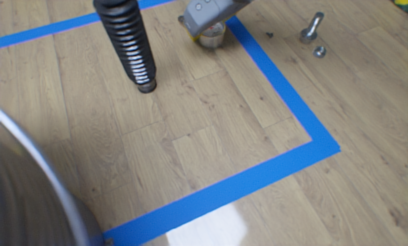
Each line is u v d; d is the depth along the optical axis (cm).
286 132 32.2
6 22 42.6
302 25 42.9
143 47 26.6
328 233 26.1
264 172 29.4
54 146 30.8
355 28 42.6
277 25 42.9
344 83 36.4
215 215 26.9
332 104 34.5
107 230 26.0
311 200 27.8
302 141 31.5
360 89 35.9
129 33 24.1
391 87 36.1
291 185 28.6
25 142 11.8
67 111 33.5
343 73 37.4
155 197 27.8
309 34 38.9
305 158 30.3
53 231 13.5
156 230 26.0
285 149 30.9
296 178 29.1
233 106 34.2
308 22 43.3
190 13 28.2
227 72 37.3
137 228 26.1
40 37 40.8
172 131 32.1
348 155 30.6
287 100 34.7
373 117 33.5
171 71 37.3
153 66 30.5
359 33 42.0
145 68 29.3
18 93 34.9
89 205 27.3
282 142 31.4
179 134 31.9
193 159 30.1
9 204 10.3
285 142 31.4
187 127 32.4
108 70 37.3
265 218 26.8
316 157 30.4
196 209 27.1
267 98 34.9
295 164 29.9
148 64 29.5
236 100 34.7
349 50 39.9
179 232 26.0
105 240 23.9
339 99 34.9
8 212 9.9
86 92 35.1
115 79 36.4
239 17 43.8
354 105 34.4
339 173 29.4
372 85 36.3
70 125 32.4
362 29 42.5
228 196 27.9
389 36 41.7
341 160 30.3
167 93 35.2
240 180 28.8
